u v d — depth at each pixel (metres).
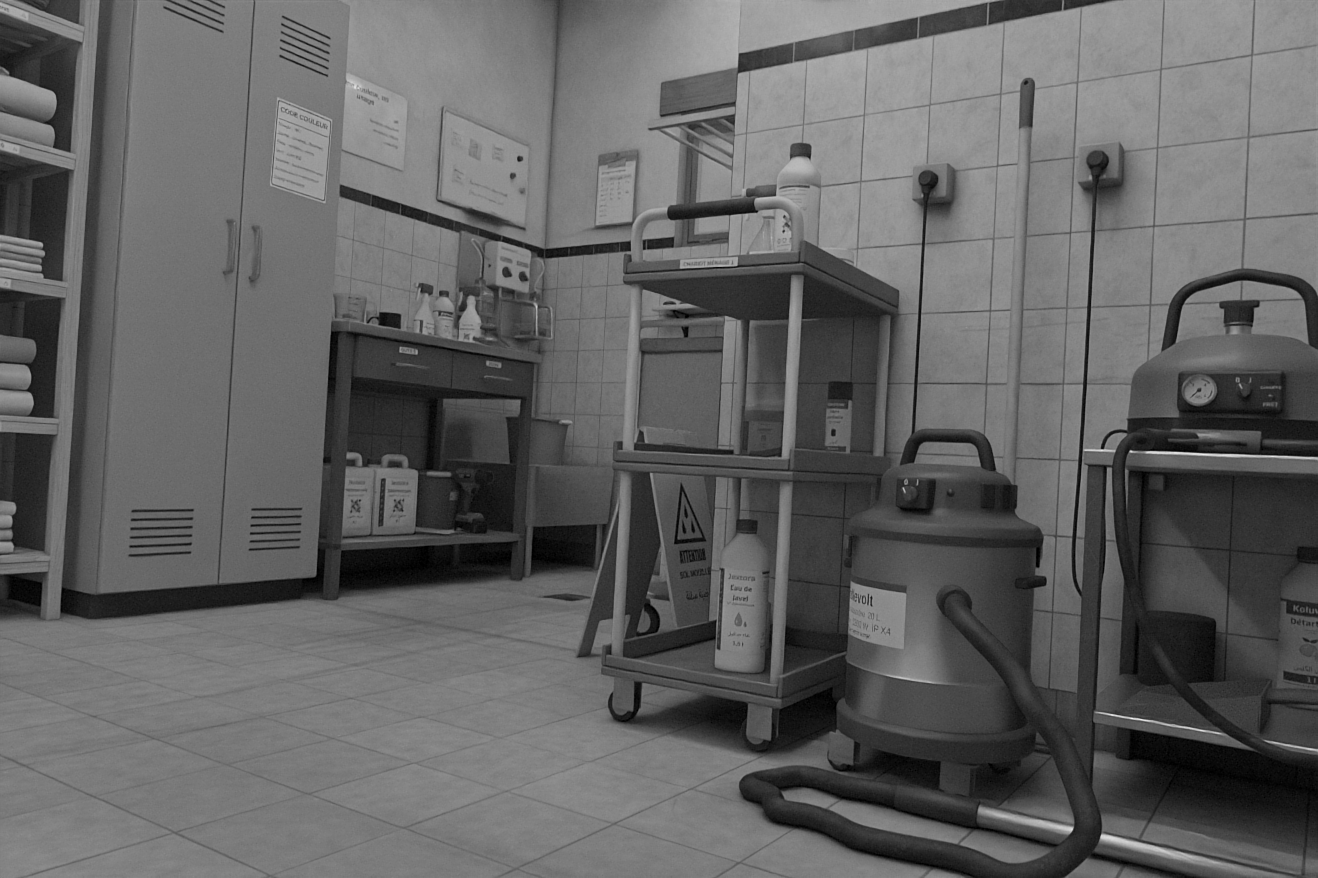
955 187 2.114
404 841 1.287
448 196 4.300
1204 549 1.828
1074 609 1.947
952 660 1.553
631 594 2.660
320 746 1.672
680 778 1.604
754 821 1.429
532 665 2.400
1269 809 1.608
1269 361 1.590
